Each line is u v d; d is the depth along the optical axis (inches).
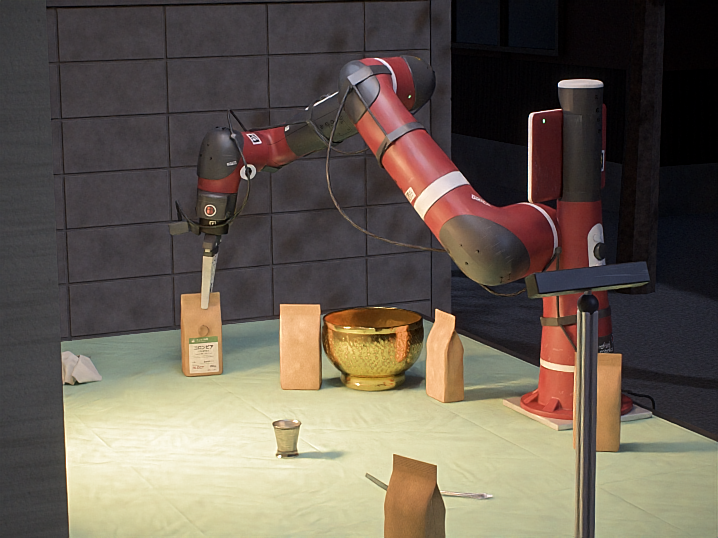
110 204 238.40
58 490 41.62
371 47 251.67
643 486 105.41
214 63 241.58
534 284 80.95
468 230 115.44
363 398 127.52
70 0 230.66
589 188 118.67
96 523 99.61
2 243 40.02
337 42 249.20
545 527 97.98
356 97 120.38
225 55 242.09
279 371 136.30
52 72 231.81
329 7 247.75
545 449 113.64
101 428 120.08
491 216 115.99
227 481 107.41
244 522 99.47
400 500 88.99
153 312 243.78
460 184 116.96
